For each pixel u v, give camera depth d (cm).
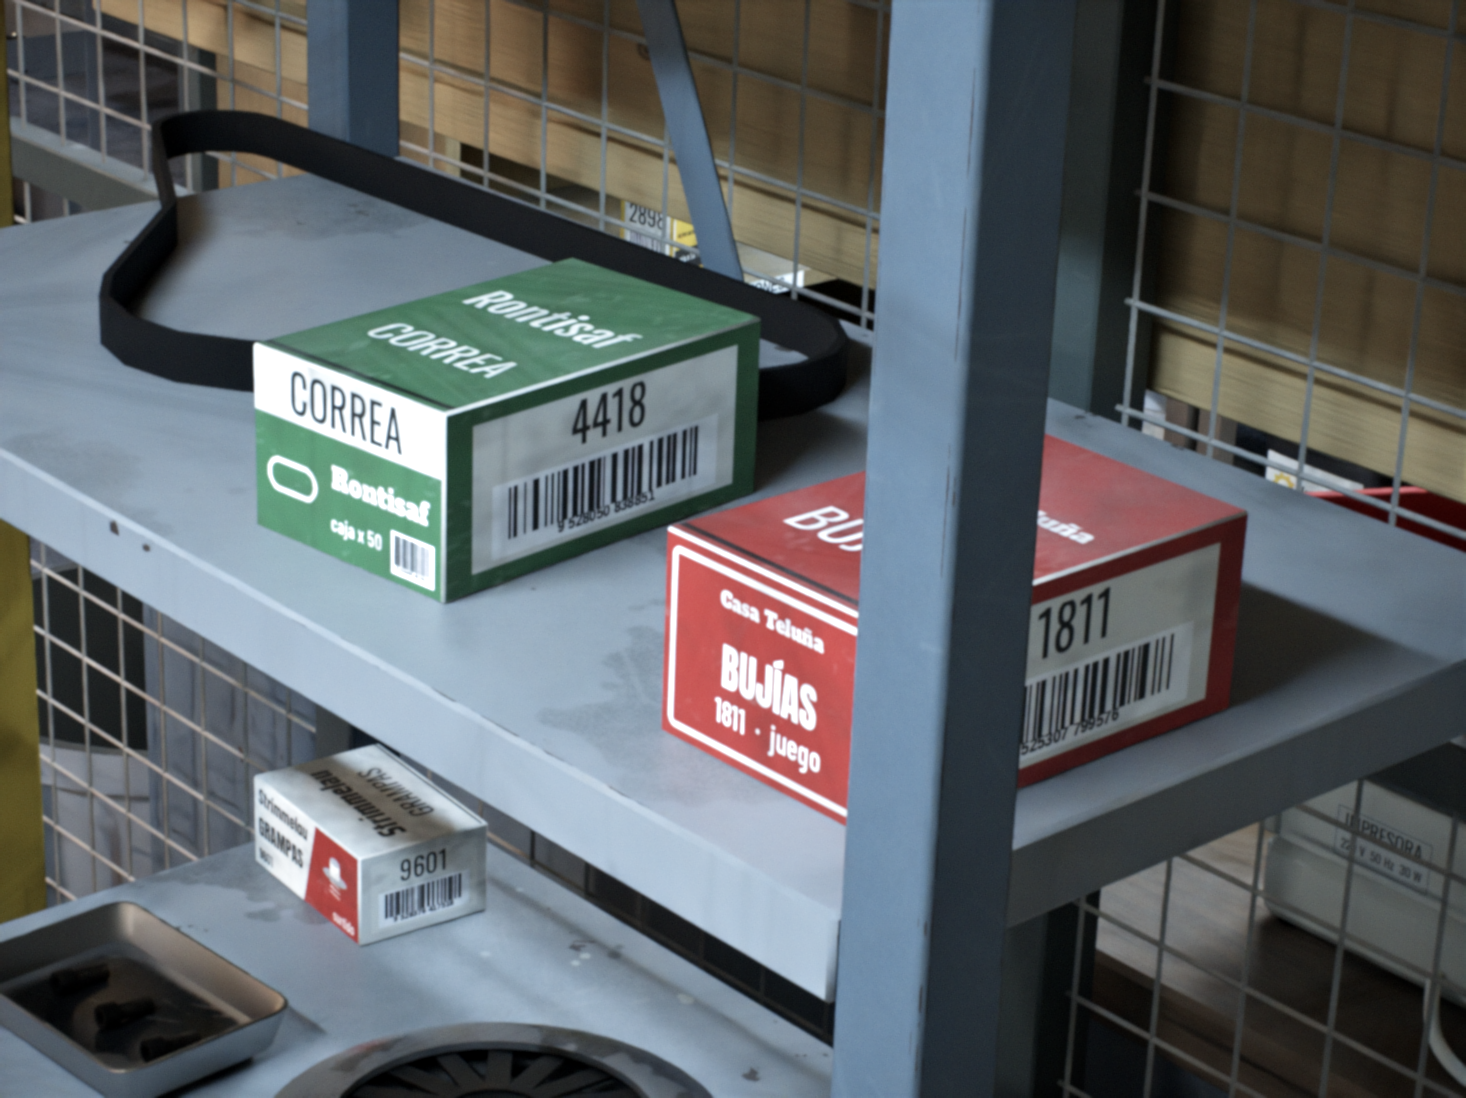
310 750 215.2
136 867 250.3
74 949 158.5
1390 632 113.1
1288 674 109.4
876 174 158.7
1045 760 100.8
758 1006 159.0
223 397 130.9
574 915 166.8
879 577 87.7
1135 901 166.3
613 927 165.8
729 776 100.5
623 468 117.1
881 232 84.7
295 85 371.8
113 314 134.3
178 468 123.3
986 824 90.0
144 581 118.1
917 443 85.4
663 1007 158.5
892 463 86.3
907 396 85.3
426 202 155.6
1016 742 89.8
